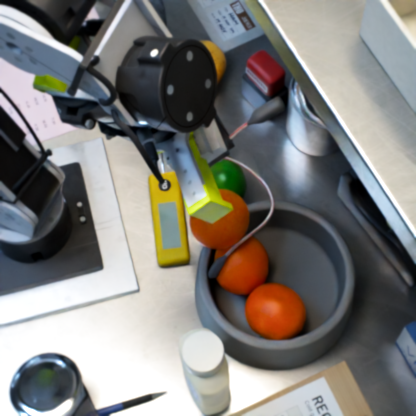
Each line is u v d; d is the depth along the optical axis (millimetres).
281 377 1013
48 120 1157
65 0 569
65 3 570
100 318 1047
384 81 564
